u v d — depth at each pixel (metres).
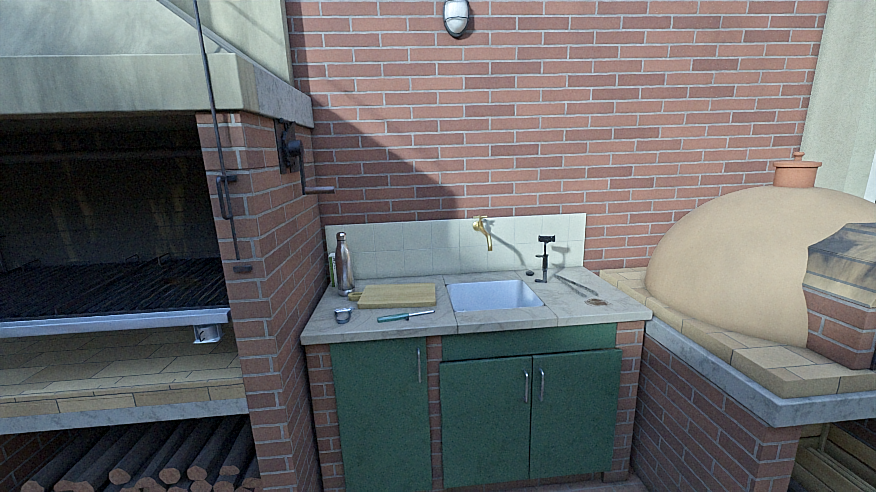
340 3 1.688
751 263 1.334
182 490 1.435
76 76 0.956
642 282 1.869
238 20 1.597
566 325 1.482
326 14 1.694
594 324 1.543
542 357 1.528
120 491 1.407
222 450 1.543
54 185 1.650
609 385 1.589
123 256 1.748
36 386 1.268
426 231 1.961
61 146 1.615
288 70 1.666
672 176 2.026
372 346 1.447
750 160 2.044
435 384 1.537
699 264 1.473
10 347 1.546
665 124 1.954
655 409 1.614
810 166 1.436
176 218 1.729
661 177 2.021
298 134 1.592
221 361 1.385
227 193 1.051
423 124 1.845
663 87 1.908
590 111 1.903
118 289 1.401
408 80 1.791
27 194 1.648
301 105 1.589
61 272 1.581
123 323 1.195
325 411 1.521
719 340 1.299
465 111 1.848
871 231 1.185
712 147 2.007
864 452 1.622
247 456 1.562
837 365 1.134
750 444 1.160
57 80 0.954
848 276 1.128
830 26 1.879
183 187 1.700
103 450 1.545
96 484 1.389
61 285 1.459
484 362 1.508
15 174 1.625
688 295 1.491
